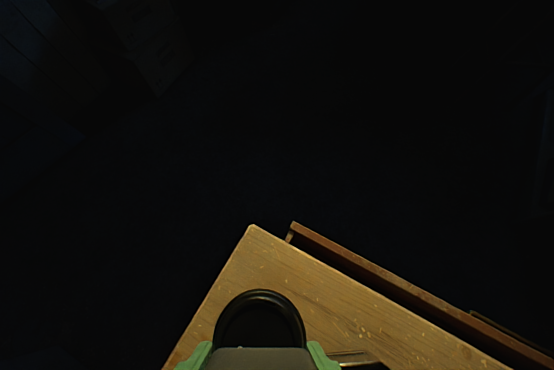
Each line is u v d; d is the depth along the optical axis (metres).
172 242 1.120
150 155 1.314
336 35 1.720
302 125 1.395
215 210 1.184
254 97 1.484
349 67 1.590
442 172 1.269
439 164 1.289
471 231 1.140
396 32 1.729
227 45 1.679
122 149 1.329
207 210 1.184
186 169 1.278
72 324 0.986
